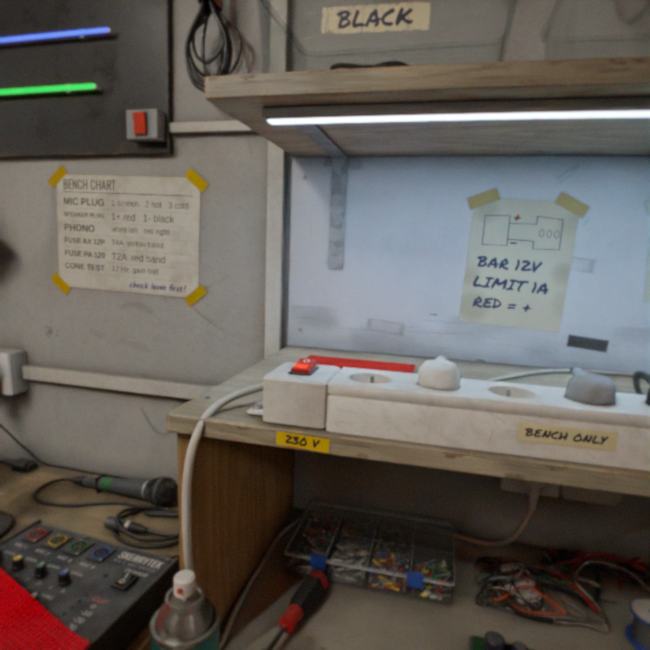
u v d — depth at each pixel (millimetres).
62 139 853
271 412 441
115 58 805
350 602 631
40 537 659
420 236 737
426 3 456
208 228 827
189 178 820
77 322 921
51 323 937
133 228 860
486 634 534
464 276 731
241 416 462
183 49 789
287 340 824
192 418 453
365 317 777
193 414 462
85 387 940
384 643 565
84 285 903
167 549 727
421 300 752
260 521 692
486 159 698
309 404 431
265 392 441
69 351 936
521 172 690
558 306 705
